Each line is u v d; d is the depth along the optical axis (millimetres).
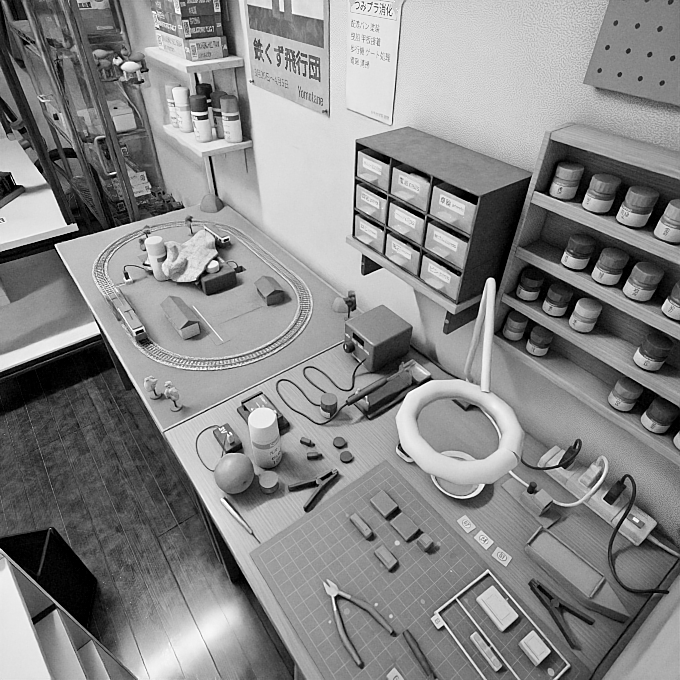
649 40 532
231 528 788
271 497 832
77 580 1277
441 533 782
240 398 1007
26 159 2062
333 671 635
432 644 660
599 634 674
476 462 493
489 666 641
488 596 701
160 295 1321
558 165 645
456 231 787
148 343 1163
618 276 646
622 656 628
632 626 683
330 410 948
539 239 760
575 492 833
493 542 775
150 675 1225
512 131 728
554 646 655
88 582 1344
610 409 722
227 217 1683
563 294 720
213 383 1067
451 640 664
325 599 703
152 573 1419
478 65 730
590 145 581
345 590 713
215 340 1177
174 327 1215
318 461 889
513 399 960
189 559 1452
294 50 1082
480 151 789
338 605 697
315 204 1279
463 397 576
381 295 1196
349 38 926
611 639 670
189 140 1418
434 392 572
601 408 720
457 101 786
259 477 862
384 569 737
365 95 953
